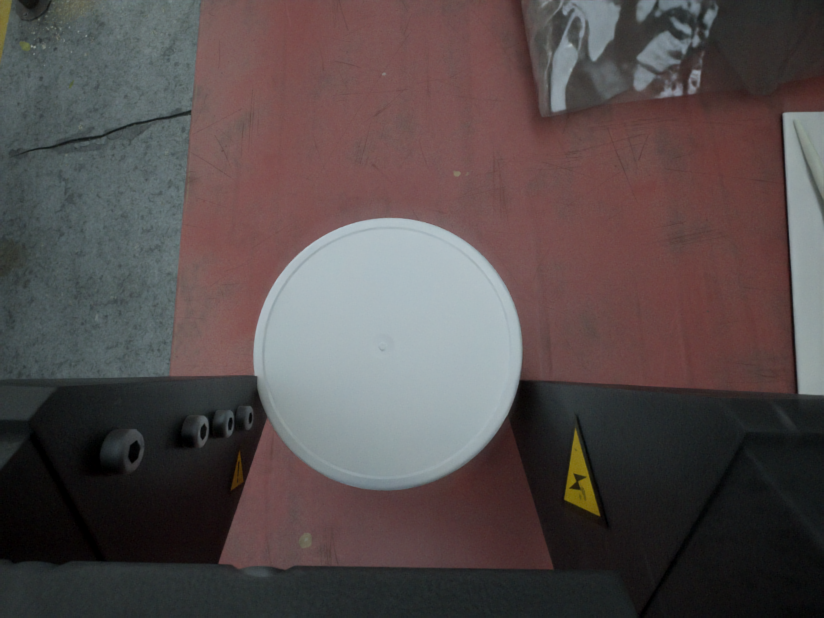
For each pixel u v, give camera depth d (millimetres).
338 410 123
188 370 222
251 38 256
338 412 123
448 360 121
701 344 190
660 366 191
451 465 116
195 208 239
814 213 191
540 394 111
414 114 231
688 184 204
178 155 1135
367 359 125
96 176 1161
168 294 1063
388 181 226
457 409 119
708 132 207
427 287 126
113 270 1099
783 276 190
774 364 184
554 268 205
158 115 1169
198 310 228
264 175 237
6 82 1271
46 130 1215
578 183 211
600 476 79
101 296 1090
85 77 1231
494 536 188
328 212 227
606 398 78
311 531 199
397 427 120
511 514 188
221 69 255
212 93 252
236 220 234
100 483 59
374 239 131
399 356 124
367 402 122
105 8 1269
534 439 115
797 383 180
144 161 1147
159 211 1112
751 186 199
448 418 118
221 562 202
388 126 232
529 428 120
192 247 235
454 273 126
